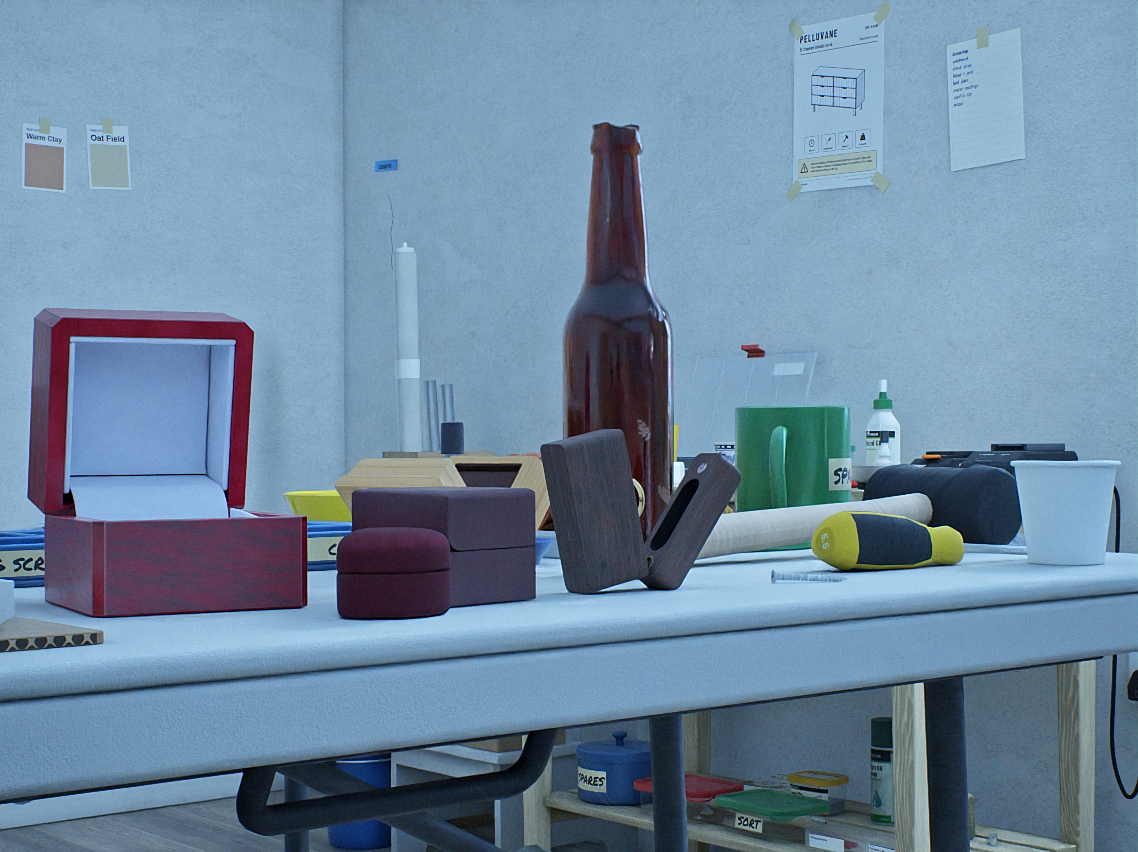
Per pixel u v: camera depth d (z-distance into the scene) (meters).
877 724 3.017
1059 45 2.986
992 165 3.085
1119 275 2.901
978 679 3.106
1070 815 2.867
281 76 4.451
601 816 3.142
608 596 0.892
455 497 0.836
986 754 3.094
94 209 4.147
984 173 3.097
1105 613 1.021
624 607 0.834
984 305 3.097
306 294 4.490
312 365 4.499
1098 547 1.094
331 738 0.708
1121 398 2.899
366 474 1.031
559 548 0.915
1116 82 2.906
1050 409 2.998
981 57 3.101
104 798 4.133
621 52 3.784
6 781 0.627
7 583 0.699
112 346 0.903
